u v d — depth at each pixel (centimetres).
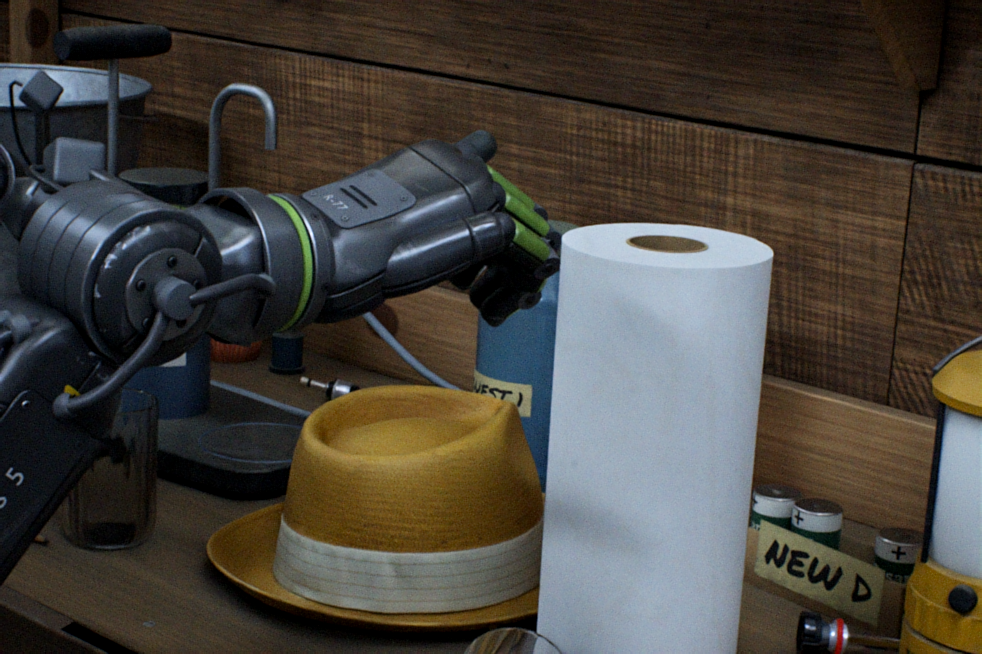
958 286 146.6
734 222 159.2
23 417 77.5
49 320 78.1
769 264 109.6
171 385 159.6
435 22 177.7
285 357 183.9
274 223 83.0
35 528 79.5
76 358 78.3
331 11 186.5
